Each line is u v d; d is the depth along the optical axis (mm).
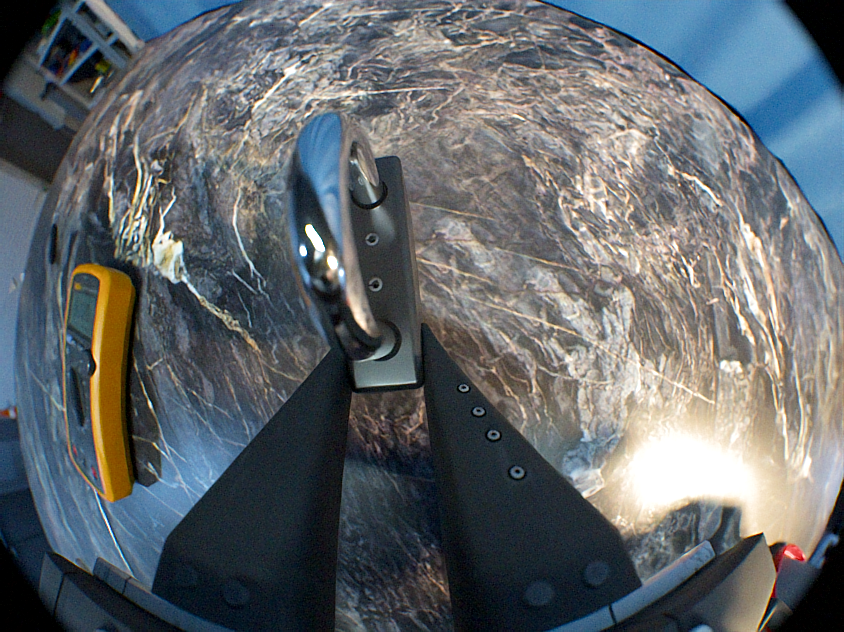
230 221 146
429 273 136
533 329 131
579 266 133
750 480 104
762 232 127
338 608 115
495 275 134
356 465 127
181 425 133
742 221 130
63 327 151
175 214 150
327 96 153
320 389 70
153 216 152
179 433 133
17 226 877
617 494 117
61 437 138
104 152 176
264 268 141
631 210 135
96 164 175
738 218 130
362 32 162
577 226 135
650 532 111
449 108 147
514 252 135
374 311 84
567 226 135
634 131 141
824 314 108
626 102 144
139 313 144
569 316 130
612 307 129
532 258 134
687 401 120
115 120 185
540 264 134
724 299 125
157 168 159
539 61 151
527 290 133
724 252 128
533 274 133
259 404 133
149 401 136
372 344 53
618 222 134
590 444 122
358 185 75
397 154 144
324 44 162
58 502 128
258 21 180
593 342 128
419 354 83
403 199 89
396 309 84
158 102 174
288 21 174
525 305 132
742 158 136
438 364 81
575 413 125
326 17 170
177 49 193
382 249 86
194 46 187
